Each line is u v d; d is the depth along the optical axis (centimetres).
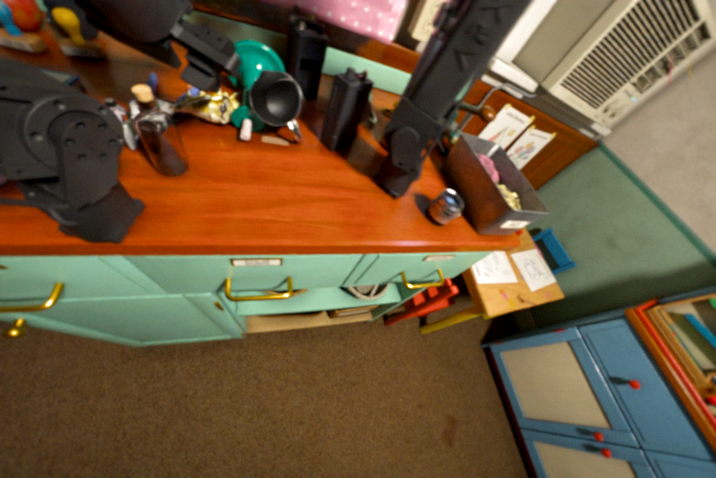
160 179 25.1
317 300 73.6
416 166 30.3
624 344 70.1
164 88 33.3
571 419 84.0
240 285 37.4
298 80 40.7
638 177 93.5
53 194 14.0
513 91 75.5
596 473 74.5
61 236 18.5
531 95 73.2
